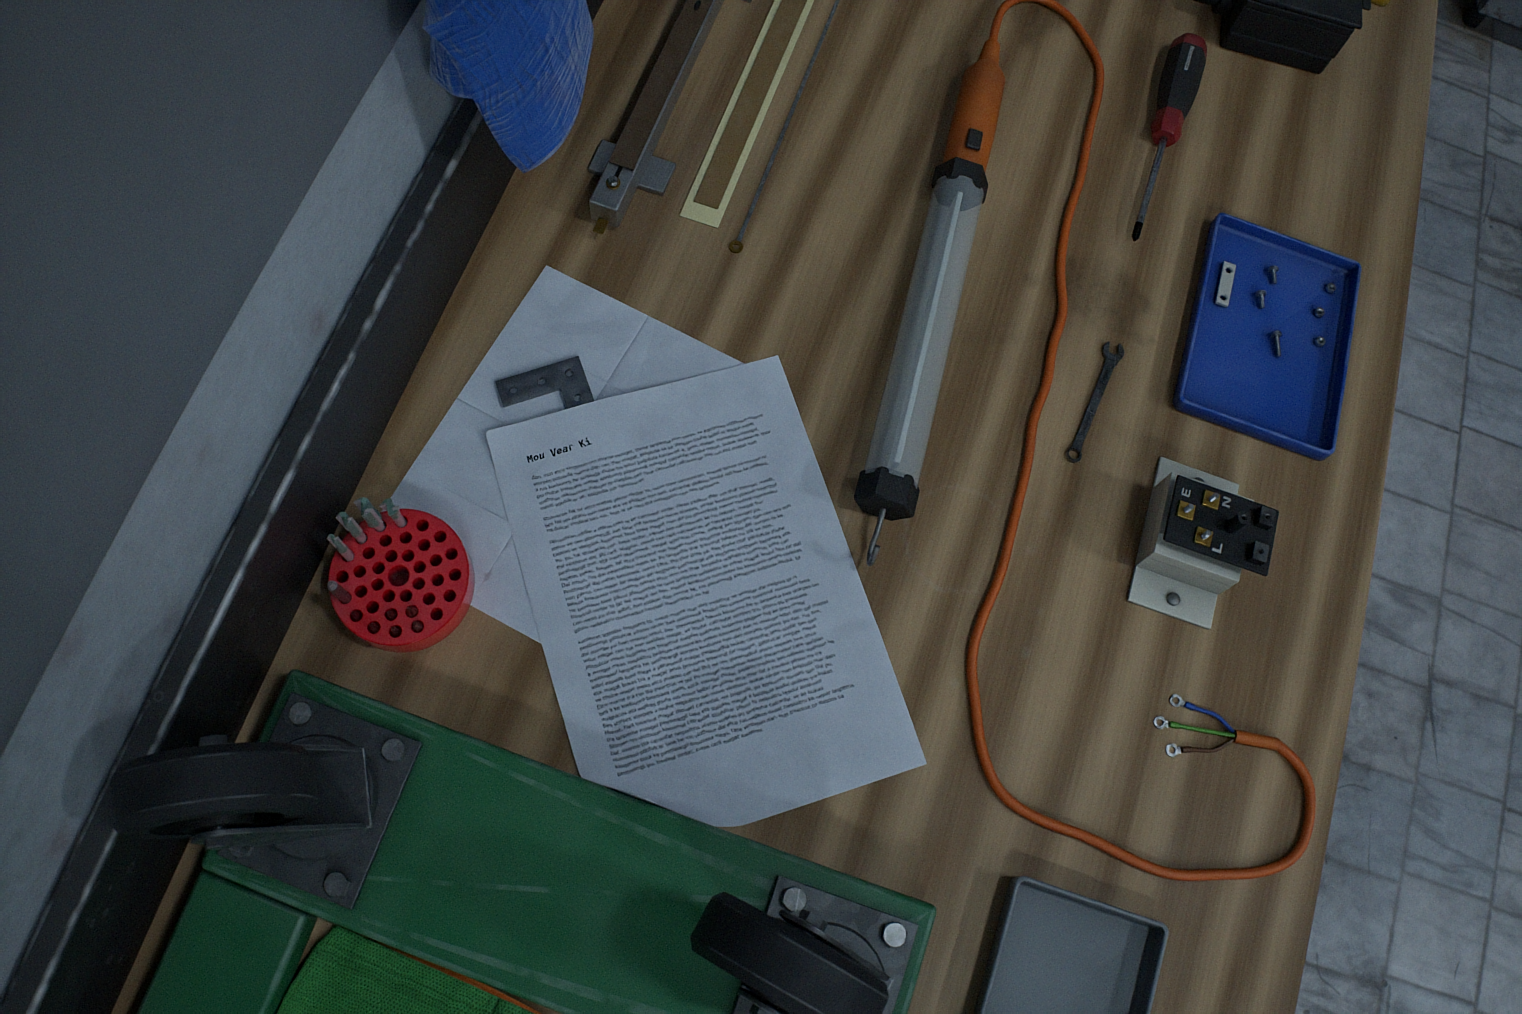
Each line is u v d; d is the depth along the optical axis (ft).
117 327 1.533
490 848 2.143
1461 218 6.568
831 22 3.019
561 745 2.345
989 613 2.478
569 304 2.685
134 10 1.346
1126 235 2.848
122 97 1.382
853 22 3.023
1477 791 5.404
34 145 1.263
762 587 2.482
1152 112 2.987
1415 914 5.187
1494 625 5.705
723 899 1.810
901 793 2.354
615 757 2.341
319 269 2.151
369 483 2.509
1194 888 2.321
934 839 2.326
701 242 2.764
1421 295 6.359
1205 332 2.757
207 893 2.092
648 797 2.297
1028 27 3.057
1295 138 2.992
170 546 1.952
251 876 2.096
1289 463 2.663
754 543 2.514
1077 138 2.940
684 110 2.892
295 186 1.868
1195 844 2.351
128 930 2.073
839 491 2.569
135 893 2.058
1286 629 2.523
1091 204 2.873
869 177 2.857
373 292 2.302
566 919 2.109
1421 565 5.793
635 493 2.535
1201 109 3.002
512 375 2.615
